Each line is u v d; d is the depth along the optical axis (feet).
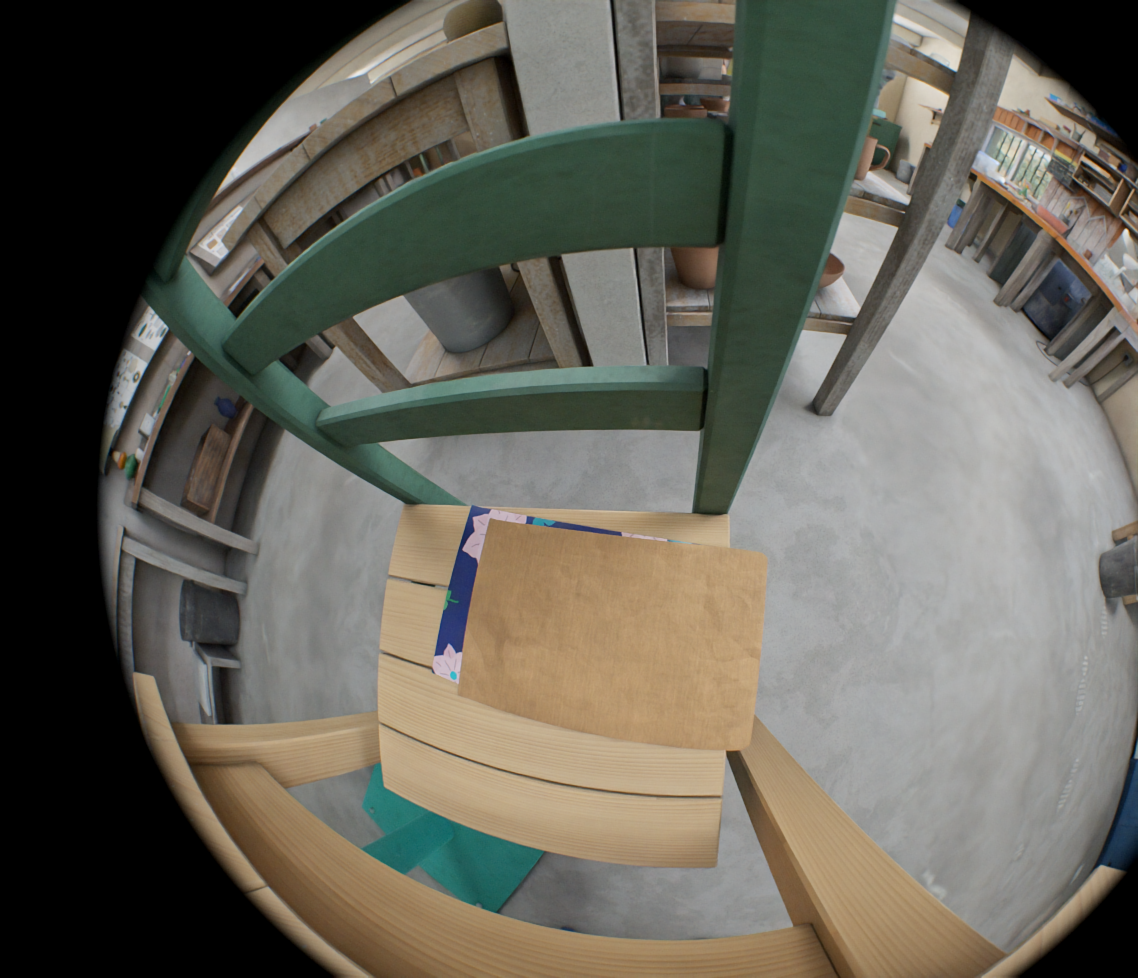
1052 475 2.756
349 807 1.481
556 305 1.819
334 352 3.766
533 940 0.209
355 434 0.627
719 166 0.203
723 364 0.443
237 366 0.261
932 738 1.905
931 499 2.645
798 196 0.207
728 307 0.351
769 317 0.356
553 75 0.479
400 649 0.893
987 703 1.942
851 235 4.474
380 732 0.771
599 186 0.223
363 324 3.949
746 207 0.226
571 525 1.047
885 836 1.603
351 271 0.236
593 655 0.908
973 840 1.364
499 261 0.294
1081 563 2.313
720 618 0.943
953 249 4.953
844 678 2.158
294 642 2.092
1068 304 2.889
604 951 0.215
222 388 2.008
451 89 0.423
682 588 0.976
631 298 1.714
